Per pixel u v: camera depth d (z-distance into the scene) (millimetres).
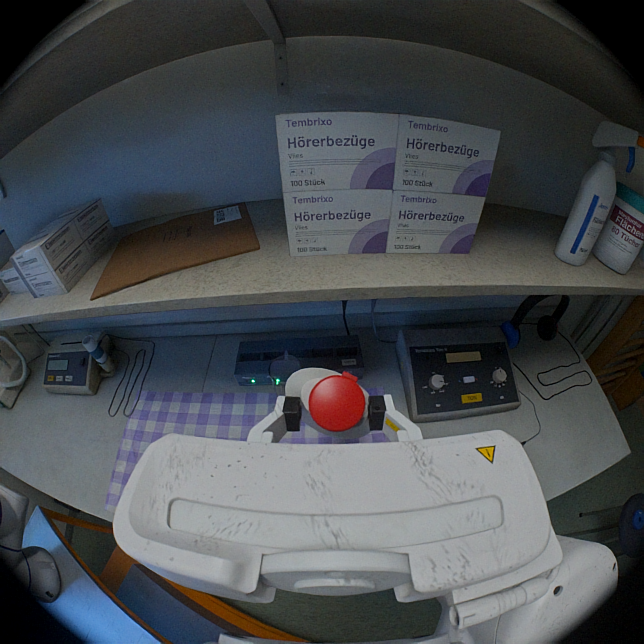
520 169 458
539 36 120
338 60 330
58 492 409
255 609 781
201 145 428
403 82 356
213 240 394
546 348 704
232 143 434
